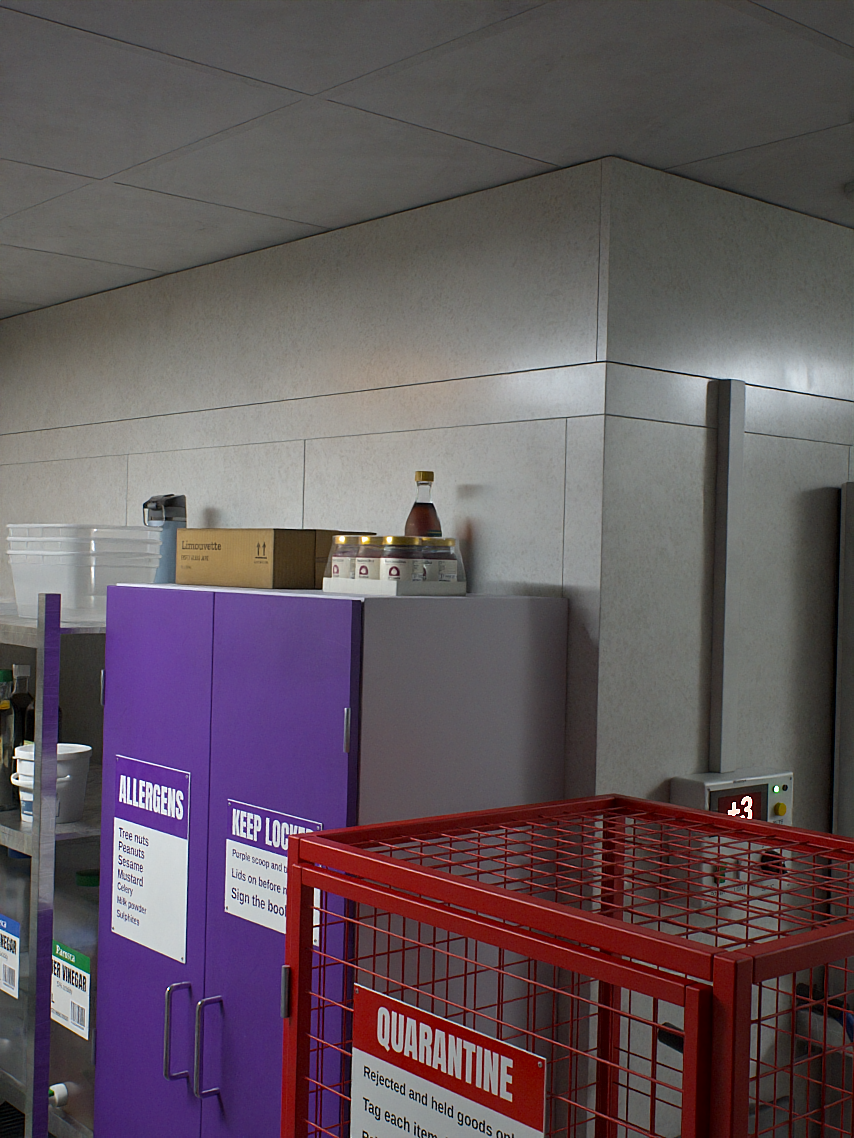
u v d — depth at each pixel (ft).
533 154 7.097
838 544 8.319
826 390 8.271
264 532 7.528
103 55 5.841
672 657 7.418
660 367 7.313
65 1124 8.621
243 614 6.979
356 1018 5.174
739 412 7.613
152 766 7.609
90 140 7.049
